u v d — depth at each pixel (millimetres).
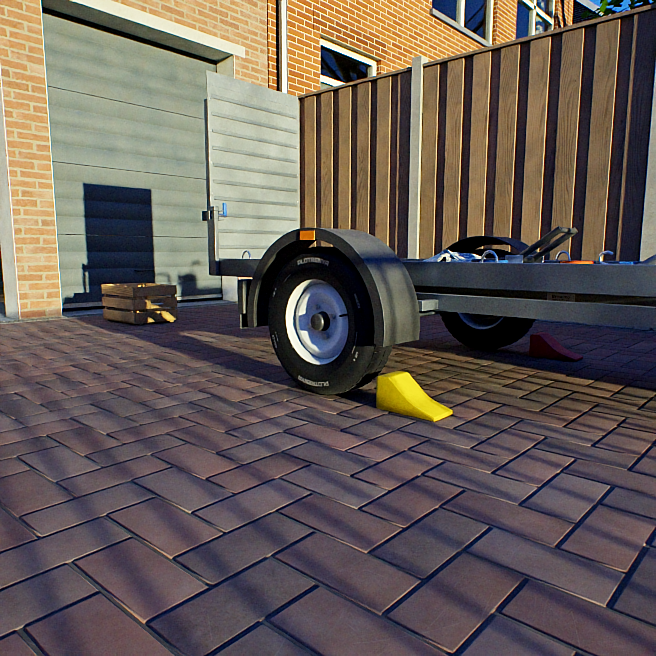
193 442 1345
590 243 3451
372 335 1615
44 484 1102
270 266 1906
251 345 2738
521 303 1550
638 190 3245
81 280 4301
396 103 4294
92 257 4347
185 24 4457
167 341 2855
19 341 2844
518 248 2427
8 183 3625
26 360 2353
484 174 3862
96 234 4353
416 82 4114
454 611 715
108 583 774
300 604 728
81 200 4244
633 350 2625
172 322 3630
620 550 863
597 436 1399
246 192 2726
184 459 1236
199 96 4917
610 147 3320
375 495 1056
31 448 1303
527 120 3627
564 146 3492
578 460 1238
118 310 3754
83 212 4261
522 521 956
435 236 4191
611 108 3293
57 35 3999
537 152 3606
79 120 4172
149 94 4566
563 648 650
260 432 1421
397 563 826
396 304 1587
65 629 679
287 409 1629
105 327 3374
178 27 4408
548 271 1545
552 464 1213
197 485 1098
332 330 1760
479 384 1943
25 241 3733
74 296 4273
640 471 1175
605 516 974
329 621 695
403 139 4265
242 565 819
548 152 3578
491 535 908
